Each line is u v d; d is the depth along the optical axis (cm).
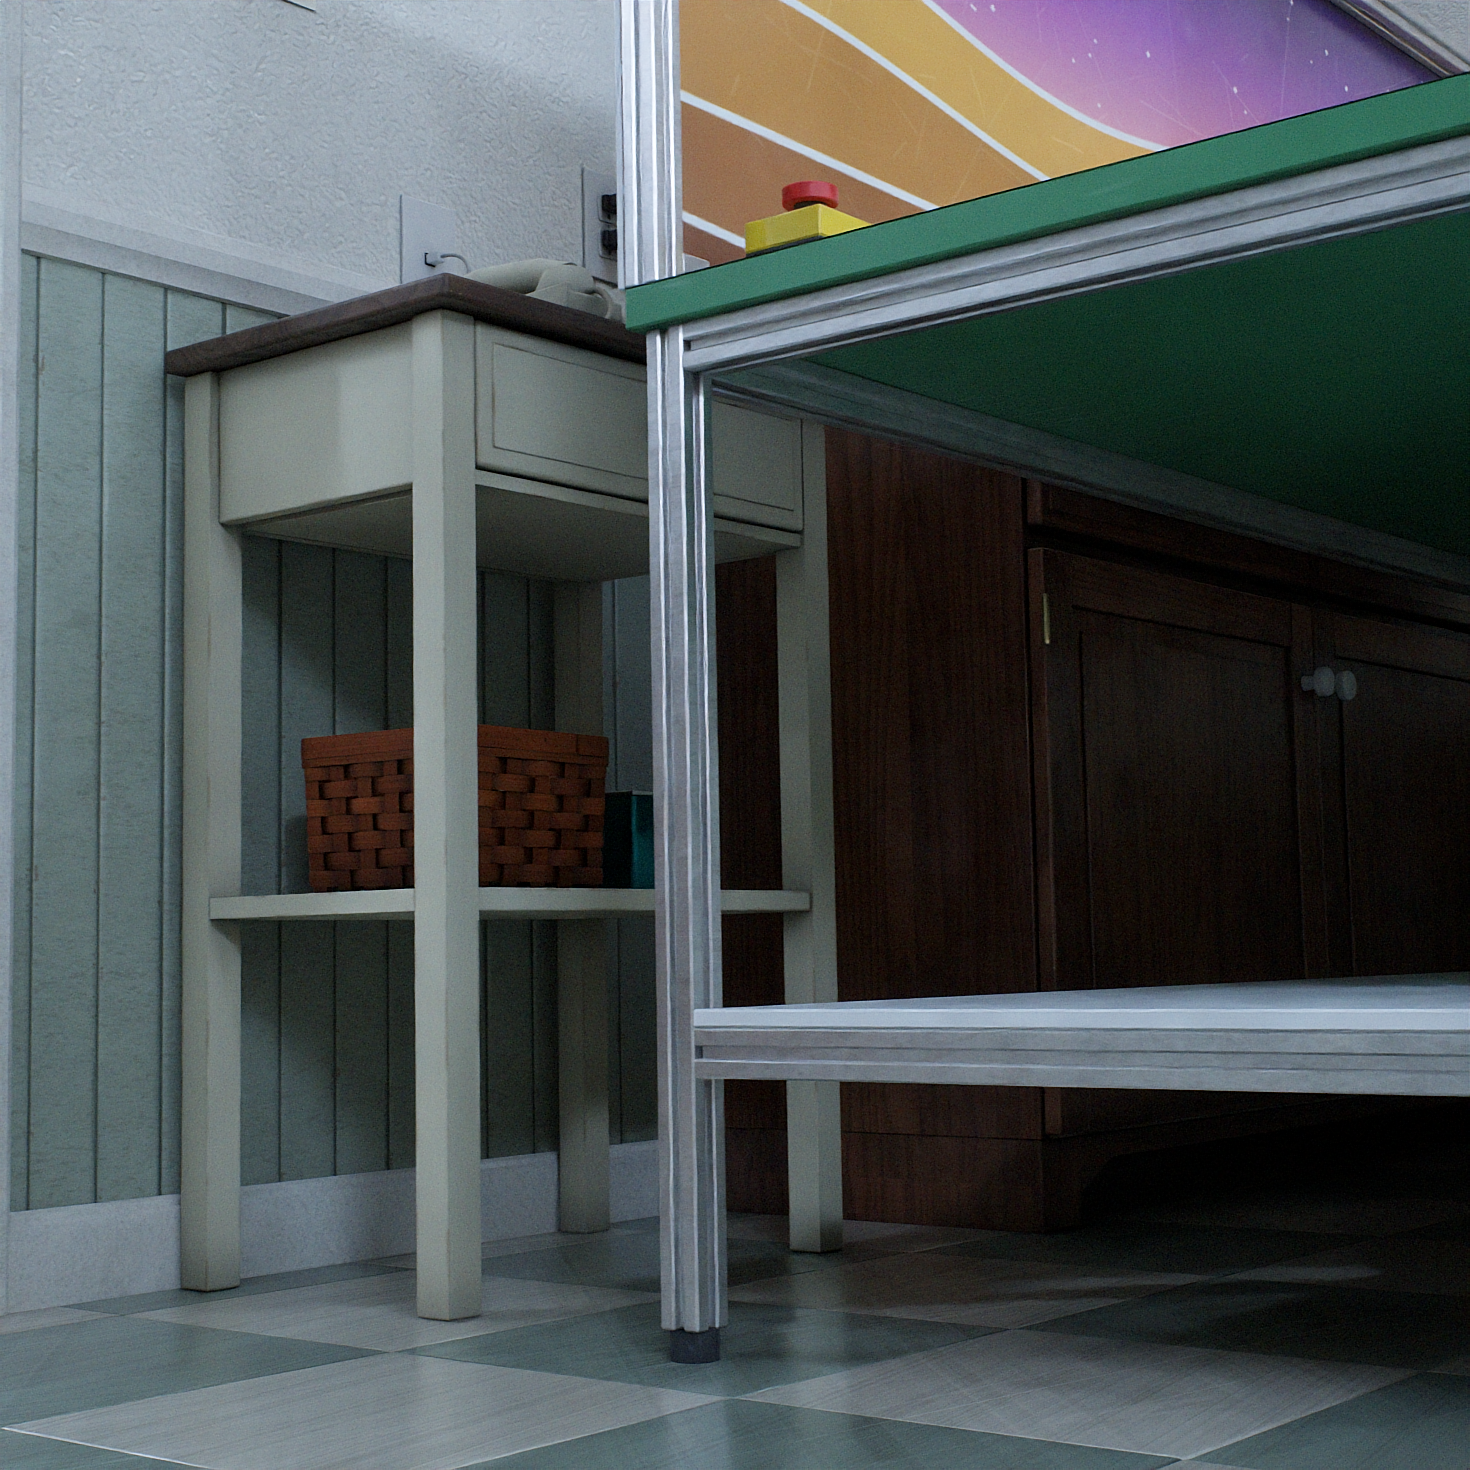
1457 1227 218.6
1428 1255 199.7
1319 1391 140.4
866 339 153.1
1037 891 223.4
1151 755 238.9
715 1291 155.6
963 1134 226.0
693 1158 154.9
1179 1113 237.1
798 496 214.2
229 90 210.4
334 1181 209.1
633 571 226.5
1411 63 275.7
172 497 202.2
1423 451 208.0
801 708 213.7
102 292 198.3
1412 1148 301.0
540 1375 150.9
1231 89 238.3
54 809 190.5
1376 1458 122.3
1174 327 164.4
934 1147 228.1
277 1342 166.1
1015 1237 217.8
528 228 239.3
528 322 186.4
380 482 185.8
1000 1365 151.3
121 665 196.6
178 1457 128.3
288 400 193.7
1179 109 229.1
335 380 190.1
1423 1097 287.5
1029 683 225.2
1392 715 285.1
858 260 149.8
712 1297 155.7
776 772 243.5
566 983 230.0
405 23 228.0
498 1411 139.3
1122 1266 197.1
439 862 177.4
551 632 237.3
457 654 179.6
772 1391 143.9
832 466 241.5
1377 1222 223.4
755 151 175.4
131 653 197.5
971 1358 154.1
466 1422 136.2
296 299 213.5
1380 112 127.8
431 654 179.4
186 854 196.9
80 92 197.9
